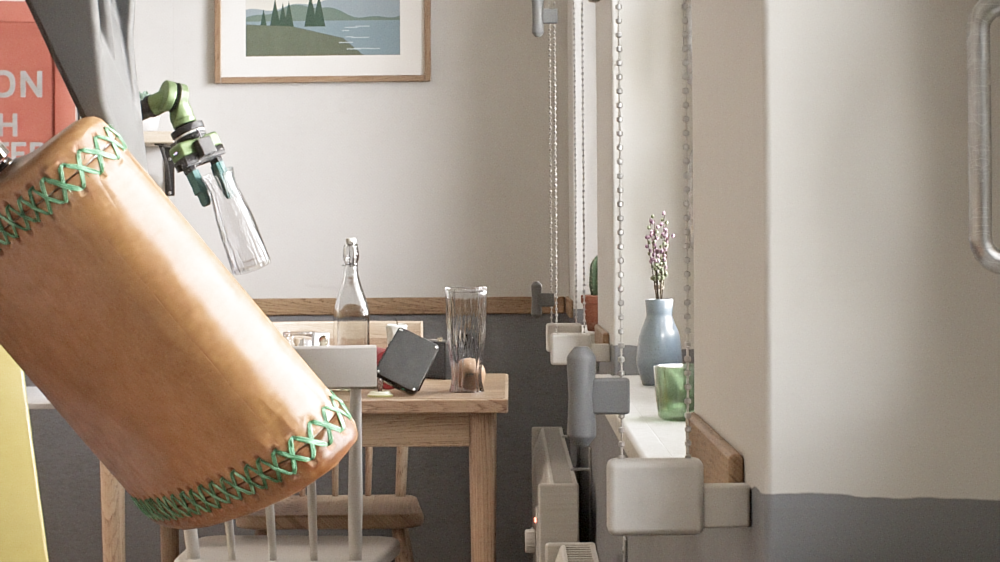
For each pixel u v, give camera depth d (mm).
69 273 499
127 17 534
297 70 5508
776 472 1282
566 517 3838
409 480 5537
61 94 2442
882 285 1281
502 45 5520
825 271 1281
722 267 1534
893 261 1281
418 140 5523
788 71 1278
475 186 5526
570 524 3838
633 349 3183
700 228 1709
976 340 1282
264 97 5519
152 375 506
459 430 4224
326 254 5527
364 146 5523
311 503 4024
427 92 5521
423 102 5522
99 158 488
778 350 1281
